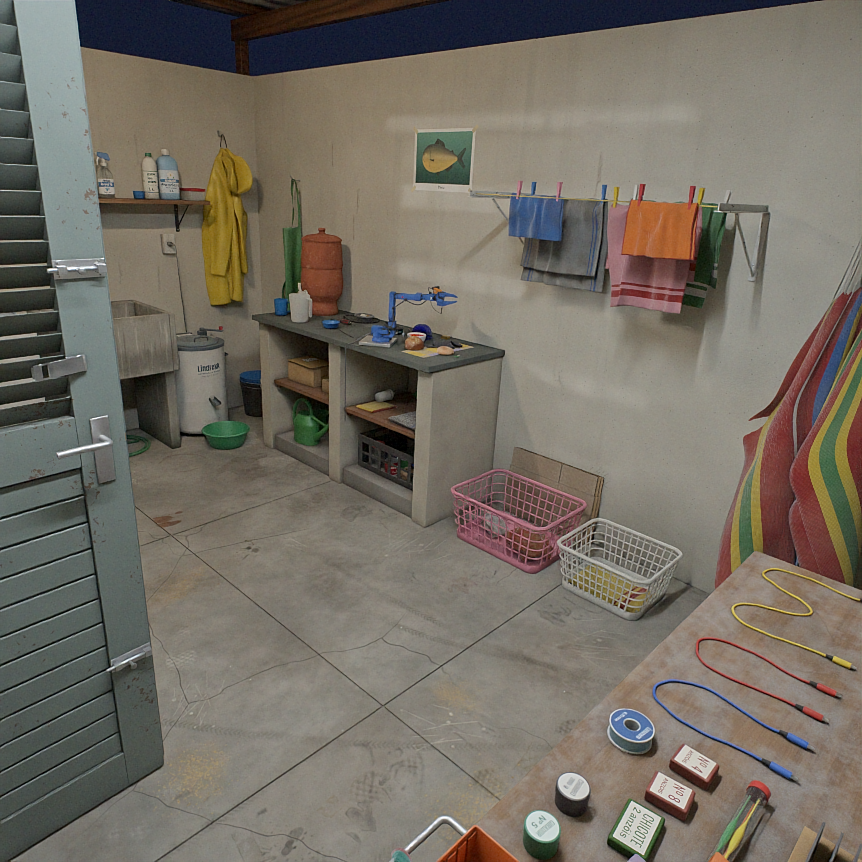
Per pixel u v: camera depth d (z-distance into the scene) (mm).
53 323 1386
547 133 2942
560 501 3290
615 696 1084
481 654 2433
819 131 2233
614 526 2990
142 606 1709
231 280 4549
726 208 2122
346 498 3586
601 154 2788
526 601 2761
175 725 2051
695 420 2756
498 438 3538
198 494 3548
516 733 2085
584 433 3152
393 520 3376
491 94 3100
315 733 2047
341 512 3431
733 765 962
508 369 3388
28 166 1263
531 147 3014
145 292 4220
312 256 3865
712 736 1007
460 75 3198
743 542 2527
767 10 2262
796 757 981
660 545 2999
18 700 1537
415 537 3222
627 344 2896
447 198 3422
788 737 1009
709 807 893
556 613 2692
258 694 2191
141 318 3687
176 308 4398
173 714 2092
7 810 1590
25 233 1306
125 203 3986
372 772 1921
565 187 2939
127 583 1659
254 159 4505
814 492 2329
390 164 3651
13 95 1225
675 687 1110
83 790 1725
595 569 2973
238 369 4869
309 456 3940
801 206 2319
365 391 3694
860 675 1161
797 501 2376
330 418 3671
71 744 1672
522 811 874
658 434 2887
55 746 1640
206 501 3476
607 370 2992
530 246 2951
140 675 1762
